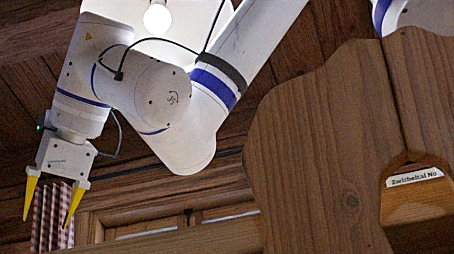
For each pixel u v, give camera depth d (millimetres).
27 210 1211
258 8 1262
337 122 638
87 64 1140
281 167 634
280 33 1281
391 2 916
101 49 1140
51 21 2182
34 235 2404
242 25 1251
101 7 1580
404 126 616
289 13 1283
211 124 1210
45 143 1194
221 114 1222
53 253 715
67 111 1167
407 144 608
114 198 2579
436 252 666
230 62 1226
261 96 2690
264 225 664
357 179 607
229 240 665
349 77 656
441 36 646
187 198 2503
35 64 2539
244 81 1239
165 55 1682
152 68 1060
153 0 1571
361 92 645
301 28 2452
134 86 1059
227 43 1240
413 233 636
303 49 2529
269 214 617
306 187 618
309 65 2592
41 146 1213
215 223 681
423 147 601
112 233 2593
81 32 1162
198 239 676
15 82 2609
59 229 2376
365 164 611
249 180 639
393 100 632
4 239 2649
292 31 2462
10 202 2745
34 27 2197
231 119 2666
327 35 2480
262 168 640
